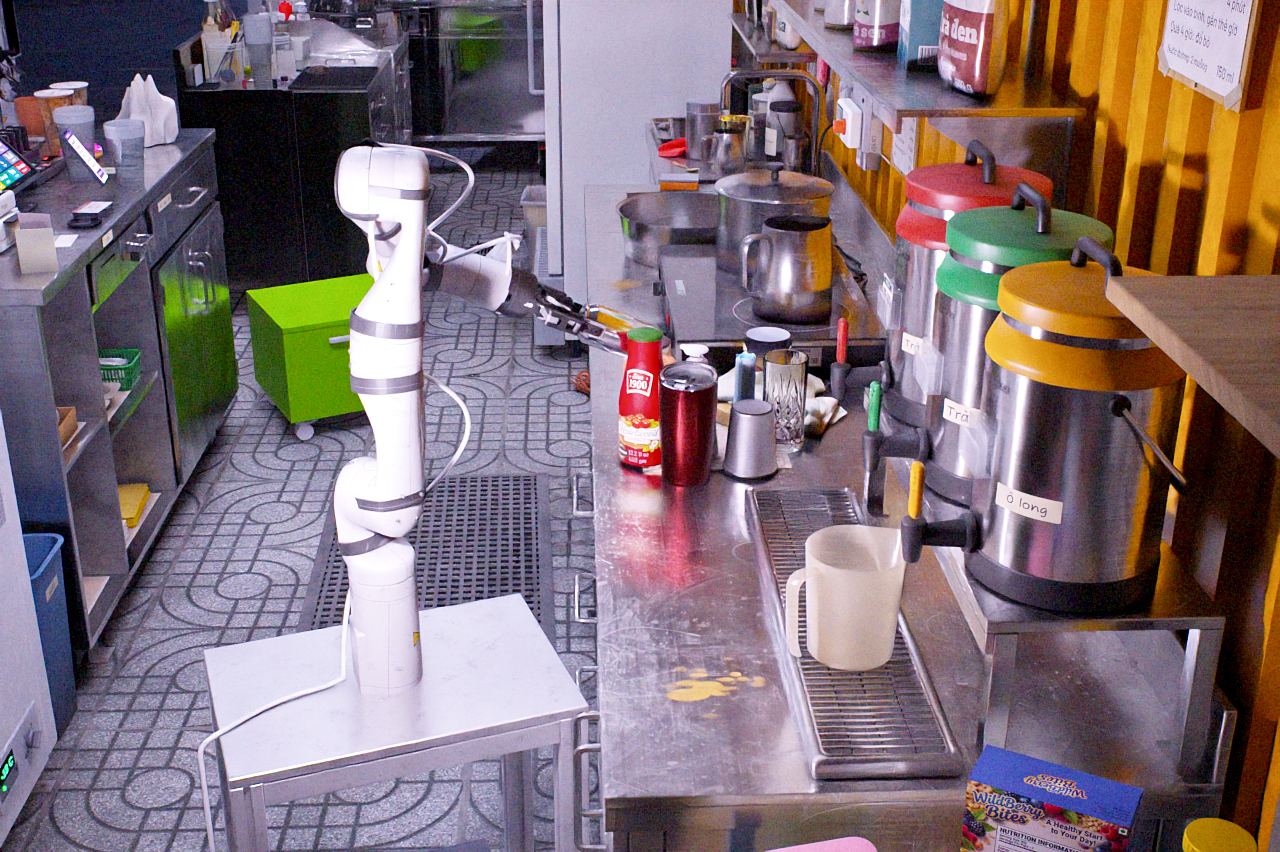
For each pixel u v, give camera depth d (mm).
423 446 1979
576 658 3330
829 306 2699
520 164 7796
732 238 2919
